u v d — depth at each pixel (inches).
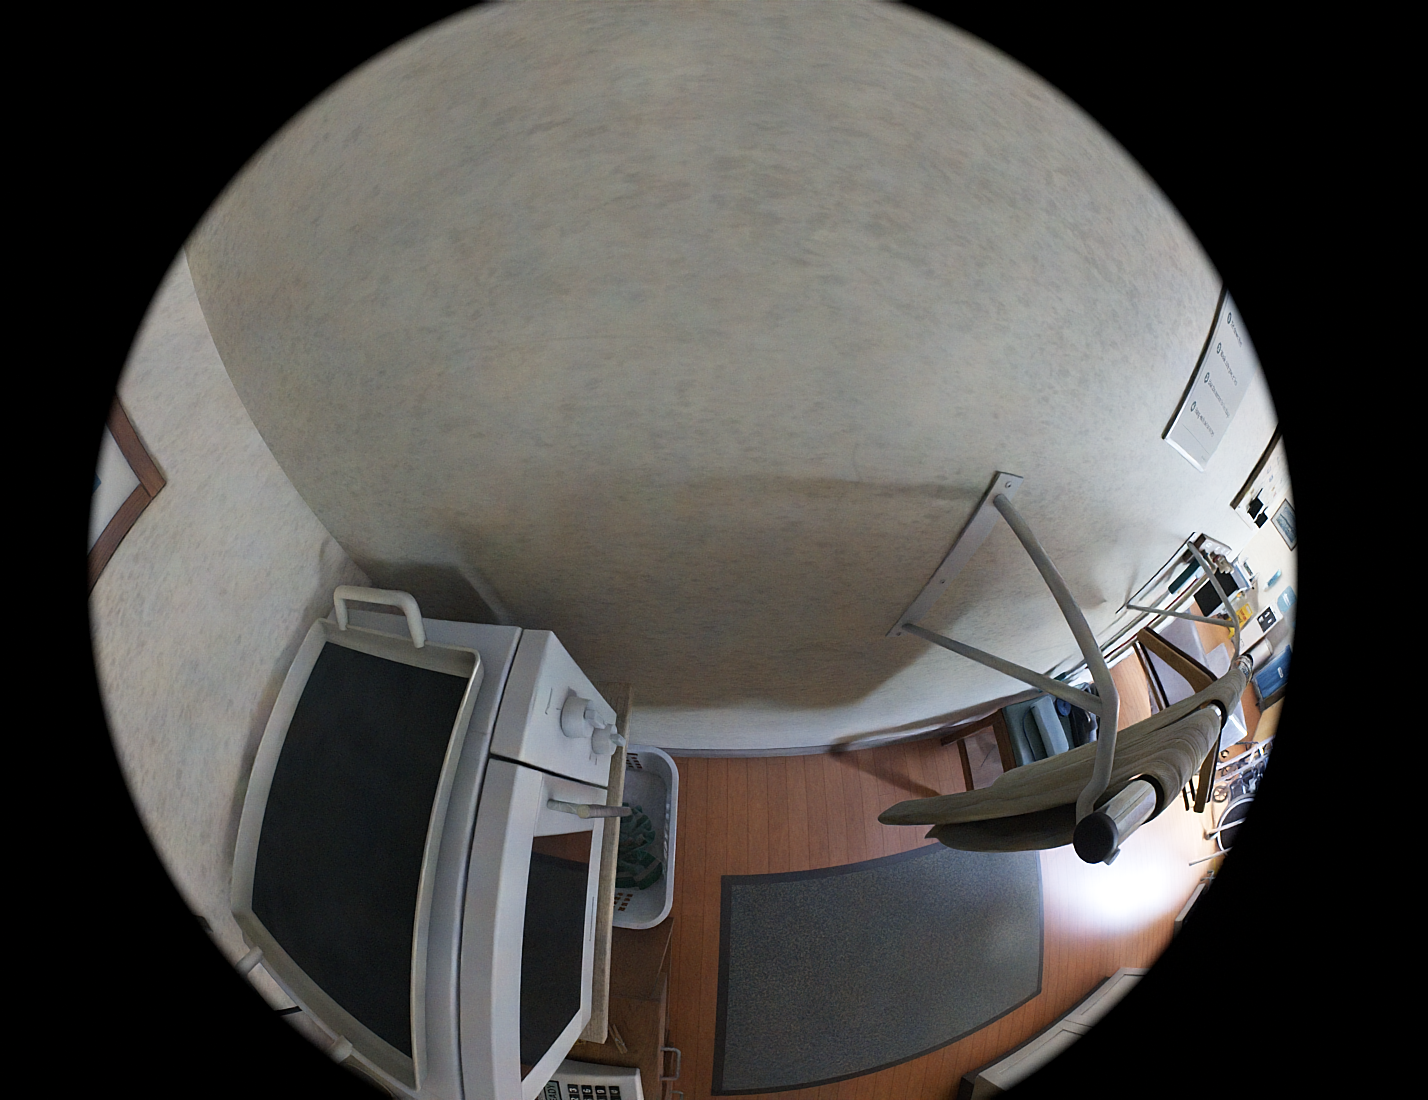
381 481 9.34
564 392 7.51
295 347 4.57
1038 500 8.72
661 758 37.73
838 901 30.30
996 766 34.36
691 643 17.61
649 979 14.89
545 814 8.56
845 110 2.06
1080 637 5.23
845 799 40.30
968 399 6.65
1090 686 26.67
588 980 8.01
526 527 11.32
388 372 6.29
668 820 34.39
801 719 30.12
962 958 18.75
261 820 3.88
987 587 13.08
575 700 11.21
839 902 30.17
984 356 5.61
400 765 6.93
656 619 15.82
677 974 24.82
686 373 7.18
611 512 10.73
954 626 16.03
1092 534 9.44
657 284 5.53
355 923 3.21
